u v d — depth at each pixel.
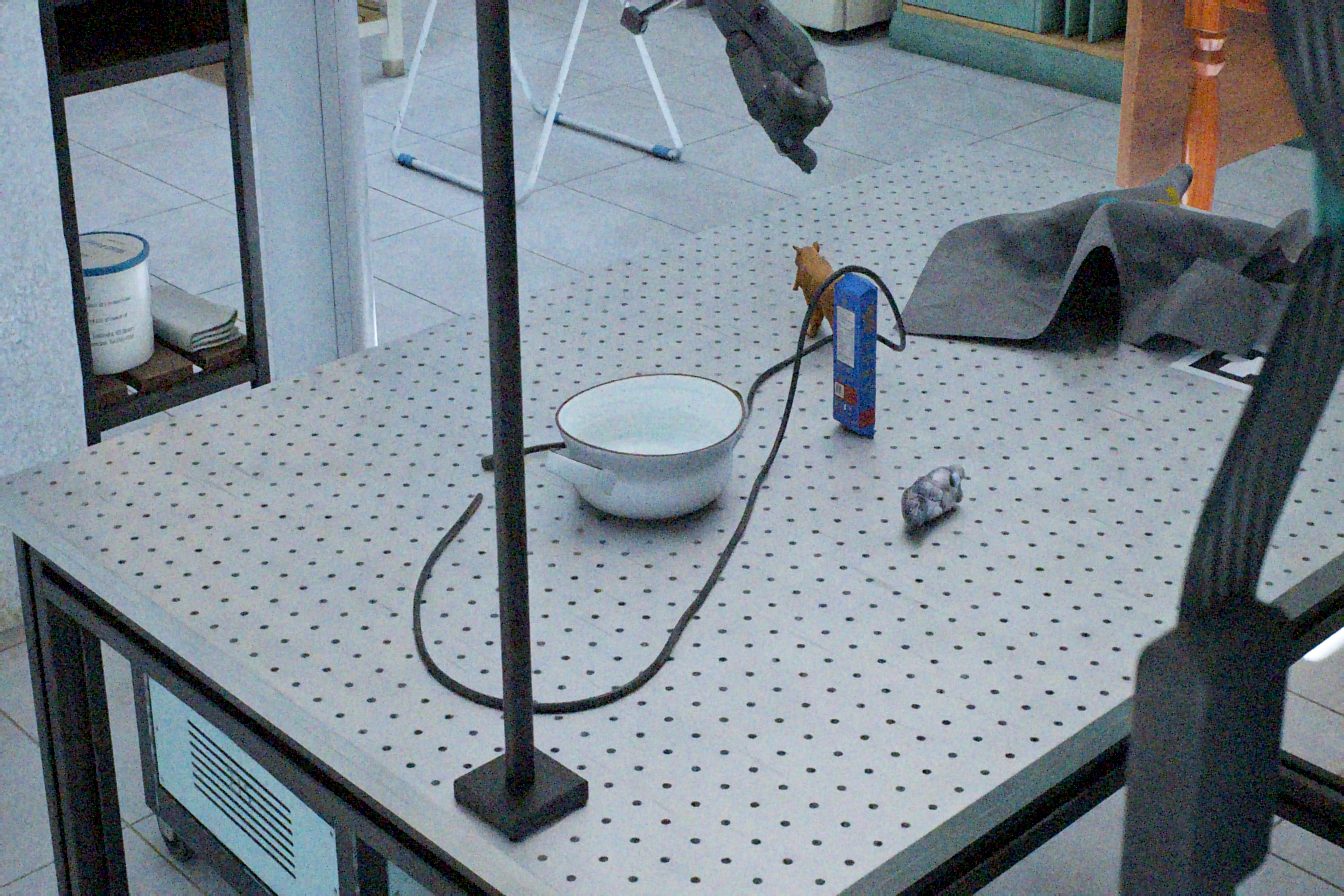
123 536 1.558
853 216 2.183
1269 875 2.462
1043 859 2.497
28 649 1.691
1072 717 1.316
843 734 1.302
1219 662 0.289
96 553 1.534
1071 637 1.404
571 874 1.178
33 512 1.596
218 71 5.782
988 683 1.353
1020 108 5.337
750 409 1.735
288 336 2.313
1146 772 0.296
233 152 3.164
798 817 1.224
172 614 1.451
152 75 3.045
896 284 2.007
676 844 1.202
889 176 2.302
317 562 1.516
